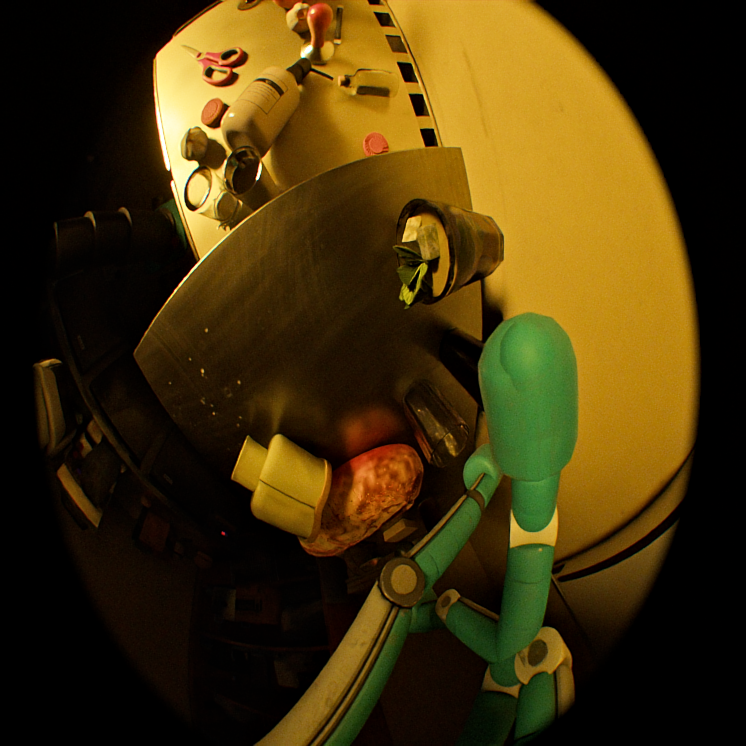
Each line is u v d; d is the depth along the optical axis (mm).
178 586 540
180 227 370
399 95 167
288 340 196
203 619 532
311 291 183
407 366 260
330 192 147
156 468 490
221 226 171
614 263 63
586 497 143
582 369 150
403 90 163
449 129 202
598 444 125
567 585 139
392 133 201
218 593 666
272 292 170
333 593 738
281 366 205
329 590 726
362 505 240
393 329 230
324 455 282
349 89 150
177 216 346
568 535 178
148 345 125
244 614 553
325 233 163
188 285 129
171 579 516
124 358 408
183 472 673
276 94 94
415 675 443
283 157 180
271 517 158
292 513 175
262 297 168
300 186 136
